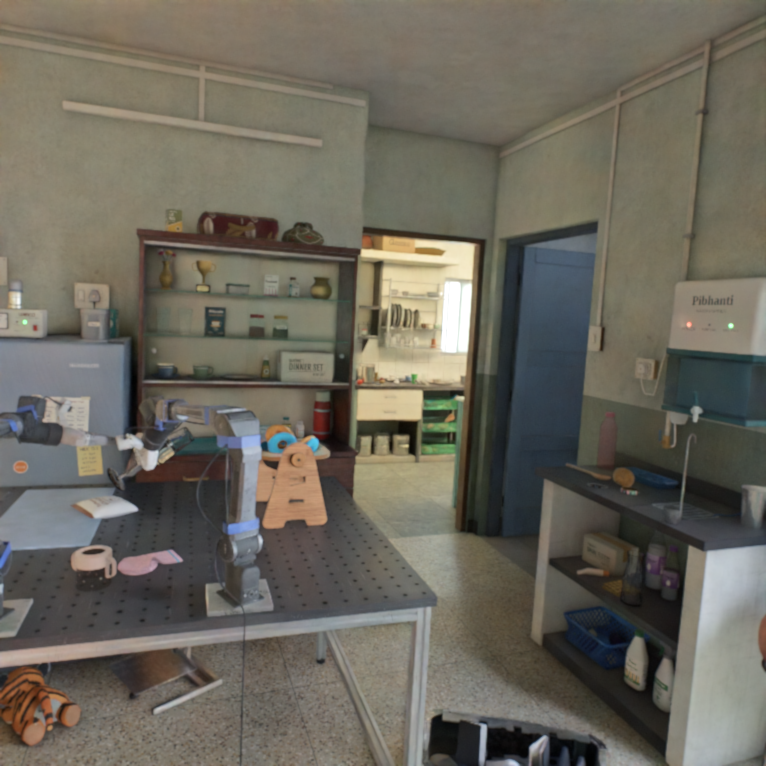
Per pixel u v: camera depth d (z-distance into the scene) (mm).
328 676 2488
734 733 2090
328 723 2202
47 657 1232
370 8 2314
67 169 2749
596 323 3078
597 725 2269
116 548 1672
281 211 3086
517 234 3795
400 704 2332
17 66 2641
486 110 3356
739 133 2316
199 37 2638
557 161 3411
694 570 1993
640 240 2797
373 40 2580
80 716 2150
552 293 4112
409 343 6442
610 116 3002
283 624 1378
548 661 2685
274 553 1695
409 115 3504
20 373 2247
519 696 2421
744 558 2005
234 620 1331
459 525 4297
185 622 1299
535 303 4077
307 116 3073
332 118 3116
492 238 4074
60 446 2320
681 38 2422
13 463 2274
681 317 2288
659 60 2628
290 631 1385
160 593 1423
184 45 2726
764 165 2216
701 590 1966
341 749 2073
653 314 2715
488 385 4116
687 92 2553
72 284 2811
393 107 3385
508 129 3663
